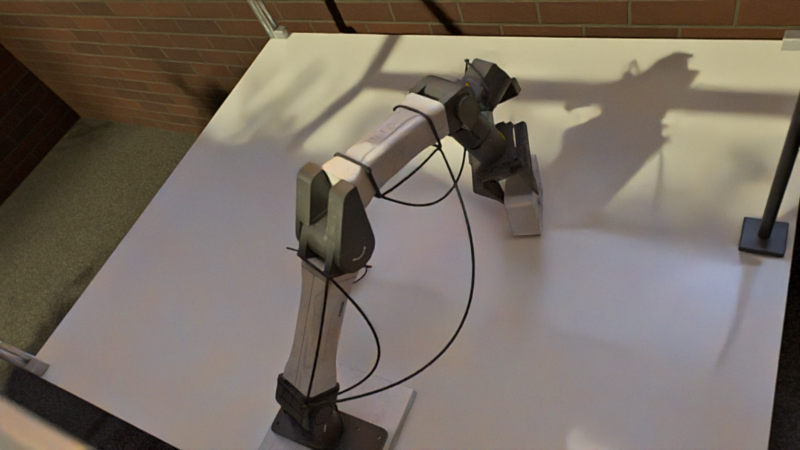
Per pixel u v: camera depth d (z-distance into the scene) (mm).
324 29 1898
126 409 1107
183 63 2472
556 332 924
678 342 857
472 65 846
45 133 3380
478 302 998
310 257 764
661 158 1046
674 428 795
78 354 1228
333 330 795
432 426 901
